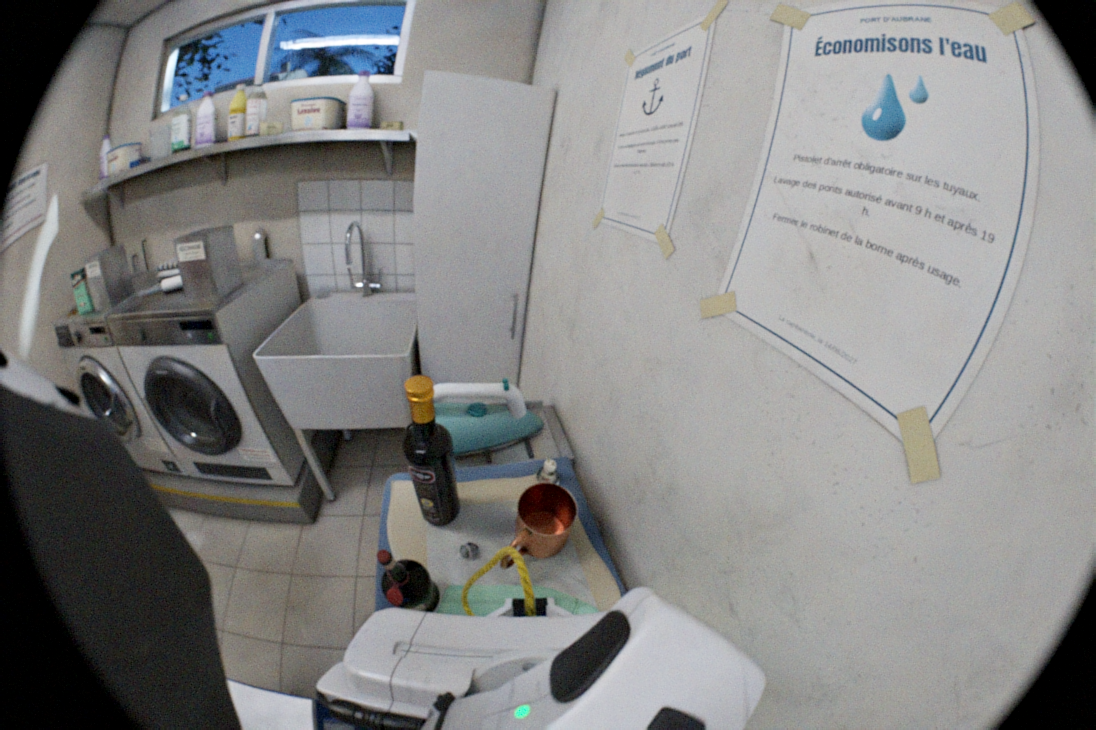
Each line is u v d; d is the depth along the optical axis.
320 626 0.640
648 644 0.057
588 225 0.543
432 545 0.377
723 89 0.225
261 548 0.780
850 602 0.118
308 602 0.696
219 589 0.533
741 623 0.202
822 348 0.172
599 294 0.507
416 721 0.059
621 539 0.430
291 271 1.003
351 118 0.798
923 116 0.079
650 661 0.054
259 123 0.641
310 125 0.716
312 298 1.102
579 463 0.597
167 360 0.505
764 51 0.171
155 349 0.481
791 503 0.185
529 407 0.729
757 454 0.222
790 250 0.192
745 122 0.212
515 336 1.077
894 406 0.122
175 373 0.517
